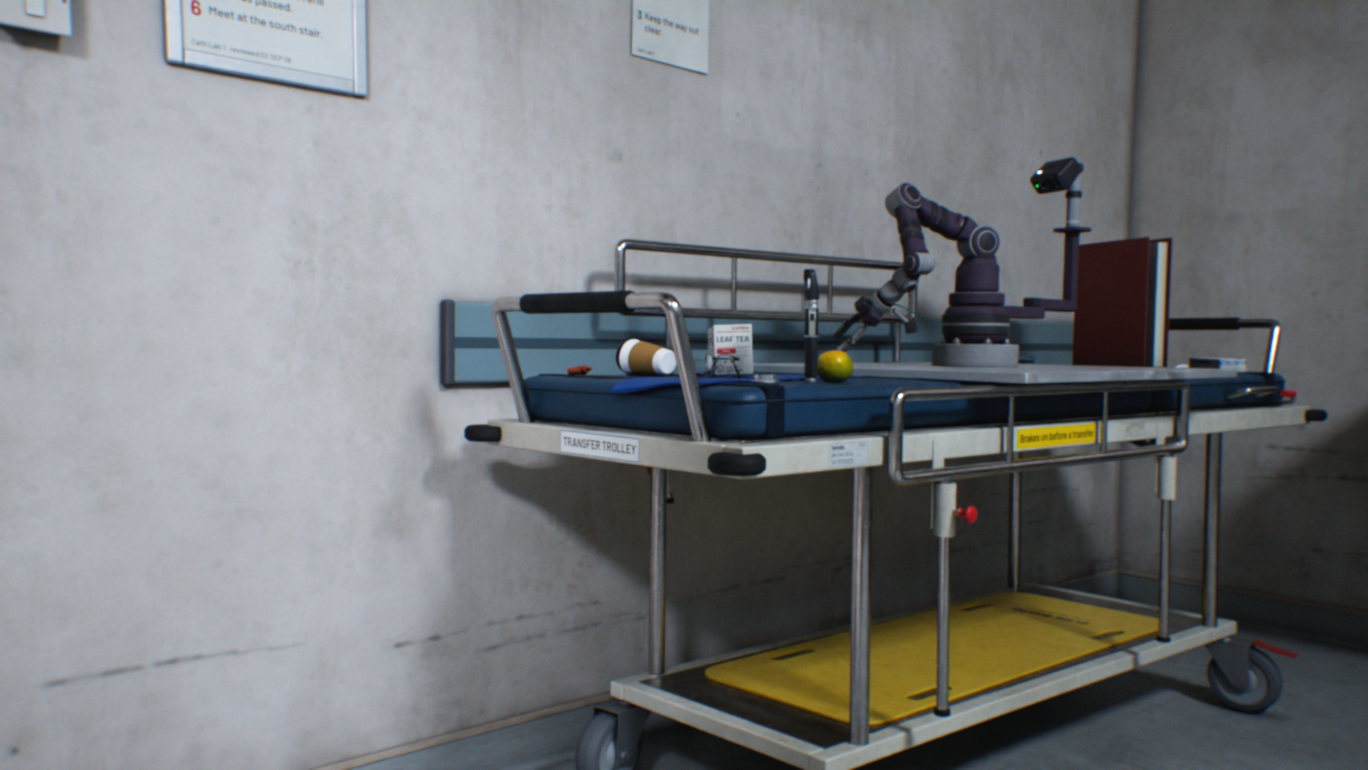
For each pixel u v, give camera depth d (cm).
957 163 314.5
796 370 227.4
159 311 178.7
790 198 271.3
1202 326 307.3
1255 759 242.3
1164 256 278.7
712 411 165.2
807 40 272.6
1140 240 278.0
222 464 185.9
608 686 240.9
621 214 237.6
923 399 179.7
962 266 236.7
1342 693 290.1
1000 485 335.8
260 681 191.8
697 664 230.2
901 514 305.2
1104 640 252.7
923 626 261.3
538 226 224.0
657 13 241.4
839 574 289.4
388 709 207.4
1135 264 279.5
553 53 224.7
